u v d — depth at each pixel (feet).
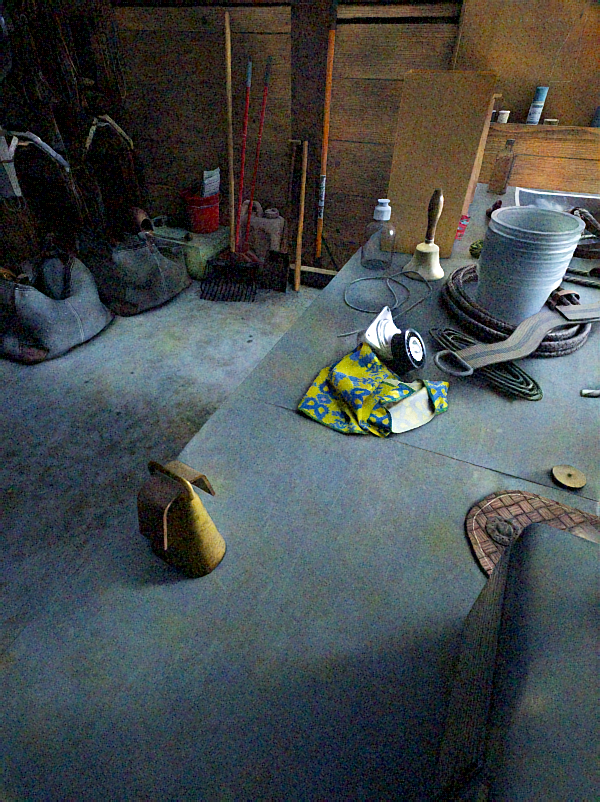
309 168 8.821
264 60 8.073
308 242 9.771
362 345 2.017
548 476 1.604
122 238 11.944
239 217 9.351
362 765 0.976
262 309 8.960
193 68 8.658
